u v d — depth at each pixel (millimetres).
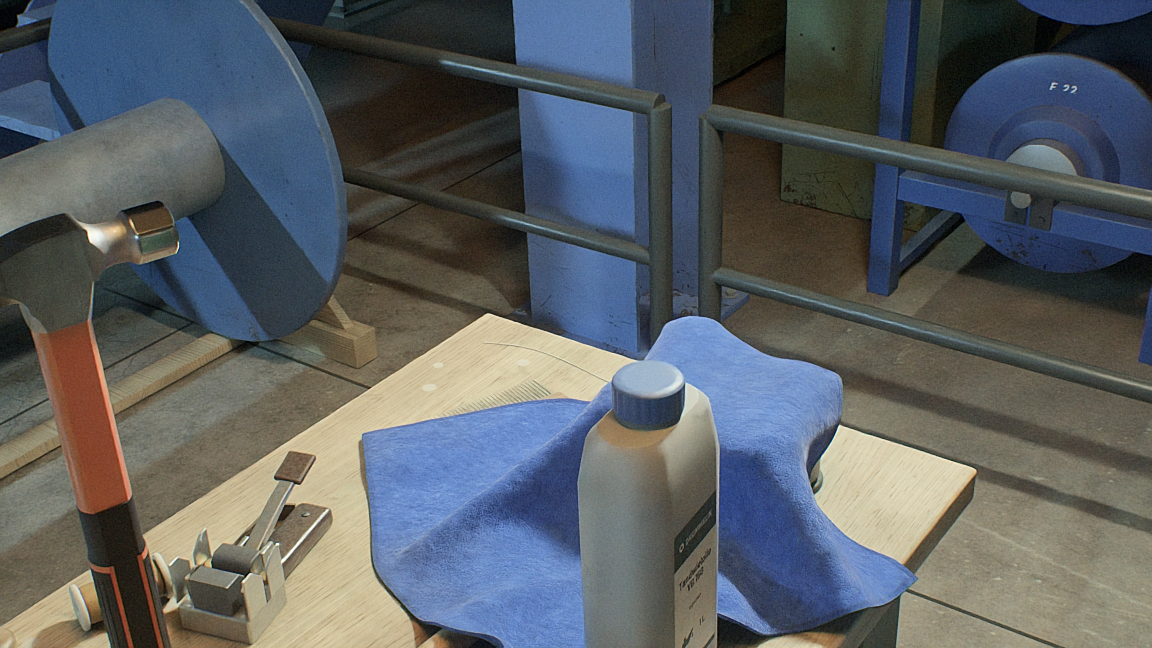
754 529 930
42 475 2505
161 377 2735
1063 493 2345
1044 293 2965
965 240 3202
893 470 1052
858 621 912
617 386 745
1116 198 1925
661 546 752
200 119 2595
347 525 1017
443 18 4901
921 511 1007
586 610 794
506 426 1106
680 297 2972
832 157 3293
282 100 2443
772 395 974
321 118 2421
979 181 2035
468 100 4151
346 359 2799
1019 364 2125
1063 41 2961
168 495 2436
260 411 2667
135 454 2553
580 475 754
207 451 2553
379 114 4075
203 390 2743
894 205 2875
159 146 2517
